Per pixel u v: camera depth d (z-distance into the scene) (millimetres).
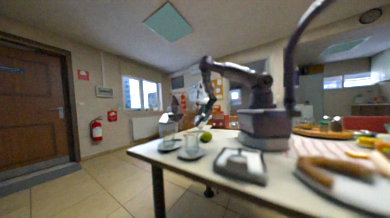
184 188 1181
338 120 556
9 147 1494
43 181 1412
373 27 1919
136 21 1579
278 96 2182
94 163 1862
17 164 1544
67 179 1434
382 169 243
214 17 1567
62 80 1897
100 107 2220
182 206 960
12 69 1521
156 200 527
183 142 585
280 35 2030
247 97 4869
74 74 1914
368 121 806
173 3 1336
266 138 439
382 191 202
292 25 1789
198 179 292
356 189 211
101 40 1957
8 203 1075
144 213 909
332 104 3519
